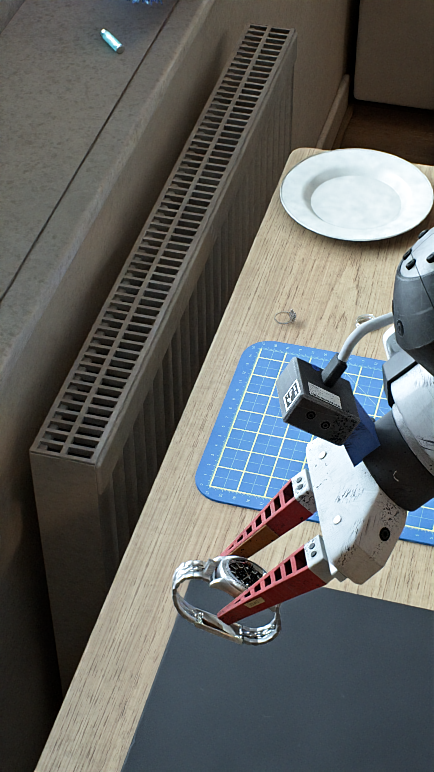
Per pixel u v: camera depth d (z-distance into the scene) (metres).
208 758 1.096
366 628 1.182
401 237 1.562
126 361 1.443
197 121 1.753
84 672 1.156
